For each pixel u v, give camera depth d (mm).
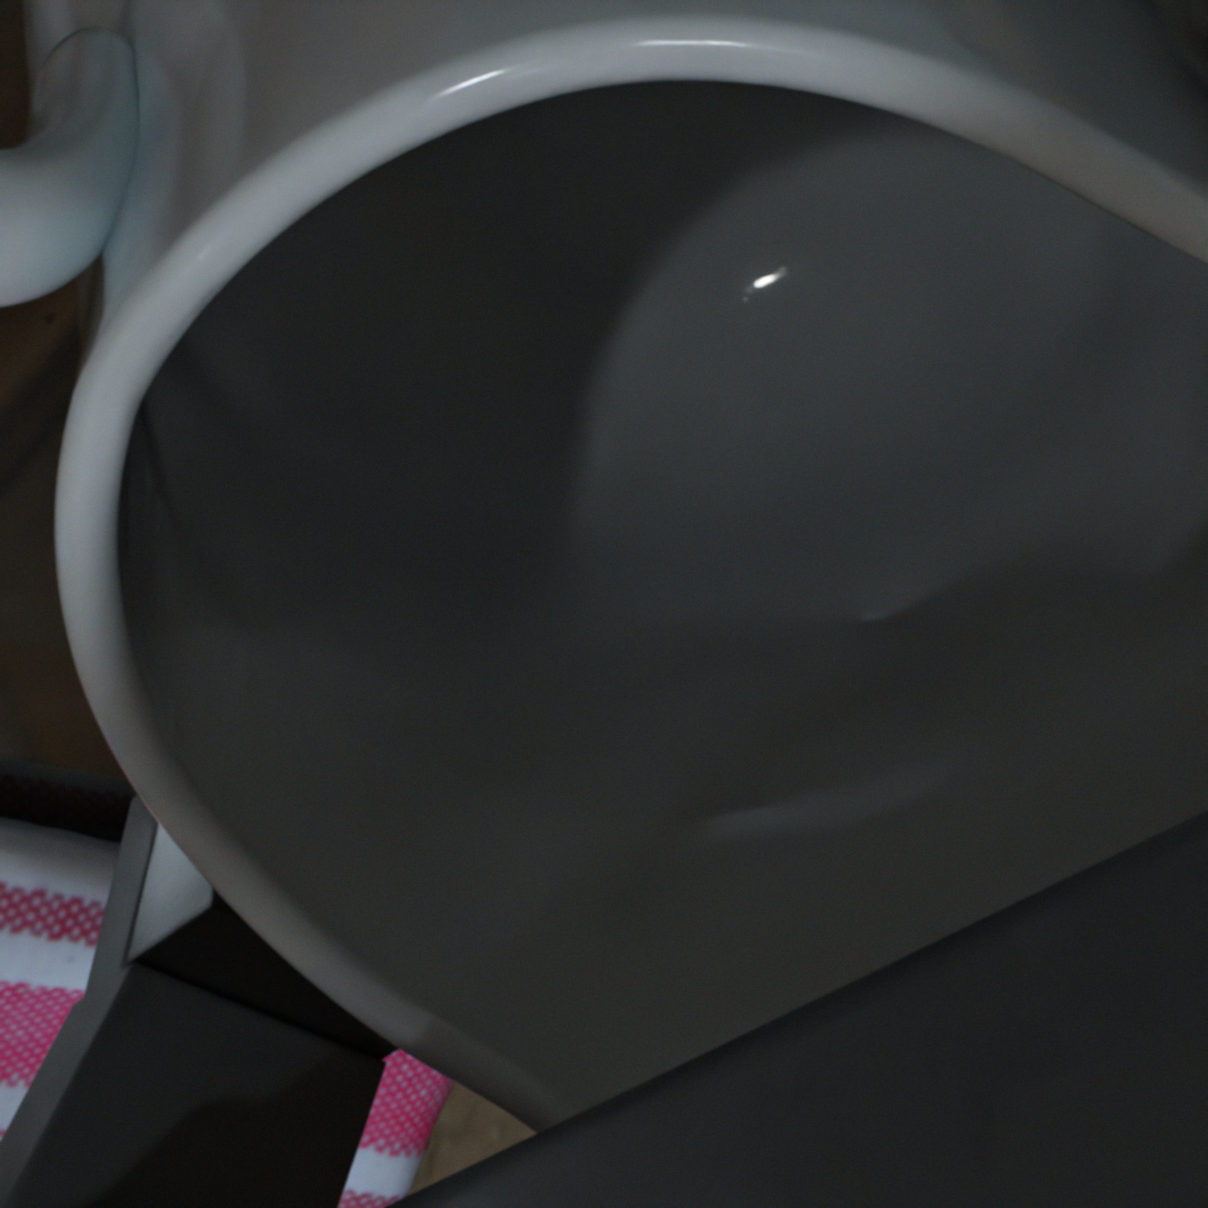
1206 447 119
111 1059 122
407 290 180
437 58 82
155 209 91
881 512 164
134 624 100
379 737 128
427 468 176
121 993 123
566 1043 114
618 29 81
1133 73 84
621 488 180
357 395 176
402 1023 109
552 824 129
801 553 164
